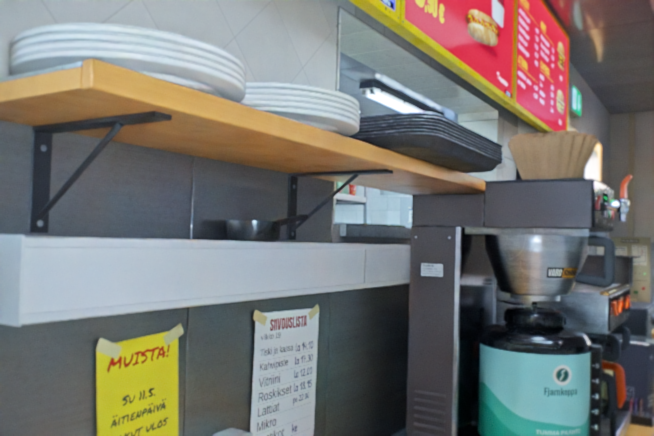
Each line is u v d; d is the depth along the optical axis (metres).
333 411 1.366
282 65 1.203
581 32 3.079
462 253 1.501
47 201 0.773
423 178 1.248
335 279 1.261
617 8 2.757
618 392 1.843
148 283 0.845
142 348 0.905
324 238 1.332
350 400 1.430
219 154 0.974
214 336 1.041
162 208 0.941
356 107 0.918
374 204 7.106
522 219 1.396
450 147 1.075
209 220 1.029
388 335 1.595
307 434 1.274
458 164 1.217
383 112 5.024
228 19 1.069
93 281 0.770
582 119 3.912
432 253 1.508
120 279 0.805
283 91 0.829
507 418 1.418
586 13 2.827
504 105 2.268
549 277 1.422
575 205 1.337
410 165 1.116
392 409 1.617
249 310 1.119
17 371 0.747
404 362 1.678
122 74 0.573
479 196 1.451
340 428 1.392
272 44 1.176
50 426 0.785
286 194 1.213
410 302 1.533
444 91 2.093
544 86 2.697
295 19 1.239
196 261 0.923
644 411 2.092
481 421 1.498
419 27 1.558
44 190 0.769
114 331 0.868
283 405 1.202
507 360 1.424
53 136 0.786
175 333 0.960
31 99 0.608
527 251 1.417
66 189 0.738
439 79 1.941
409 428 1.519
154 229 0.928
